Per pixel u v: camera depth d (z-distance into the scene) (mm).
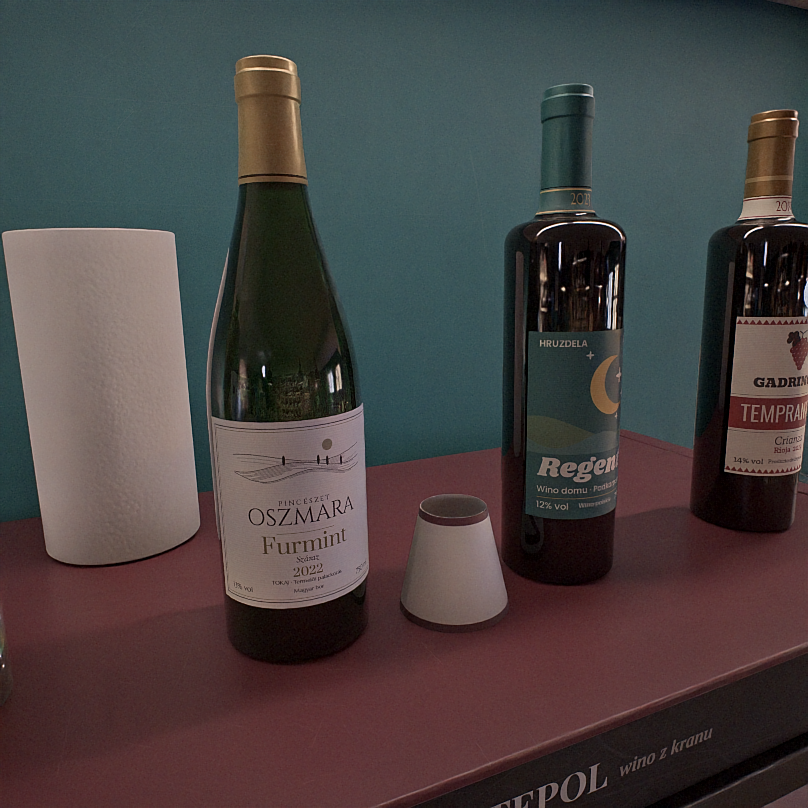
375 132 666
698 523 490
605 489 393
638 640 338
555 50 735
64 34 542
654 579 404
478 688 303
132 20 560
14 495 587
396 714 286
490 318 761
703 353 483
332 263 671
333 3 626
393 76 663
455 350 749
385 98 664
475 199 726
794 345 442
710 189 867
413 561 365
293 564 313
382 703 294
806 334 444
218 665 325
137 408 429
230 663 326
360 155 663
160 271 435
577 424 377
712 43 826
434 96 685
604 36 758
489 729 275
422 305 722
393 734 274
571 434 378
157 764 259
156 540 450
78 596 398
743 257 441
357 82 649
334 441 312
